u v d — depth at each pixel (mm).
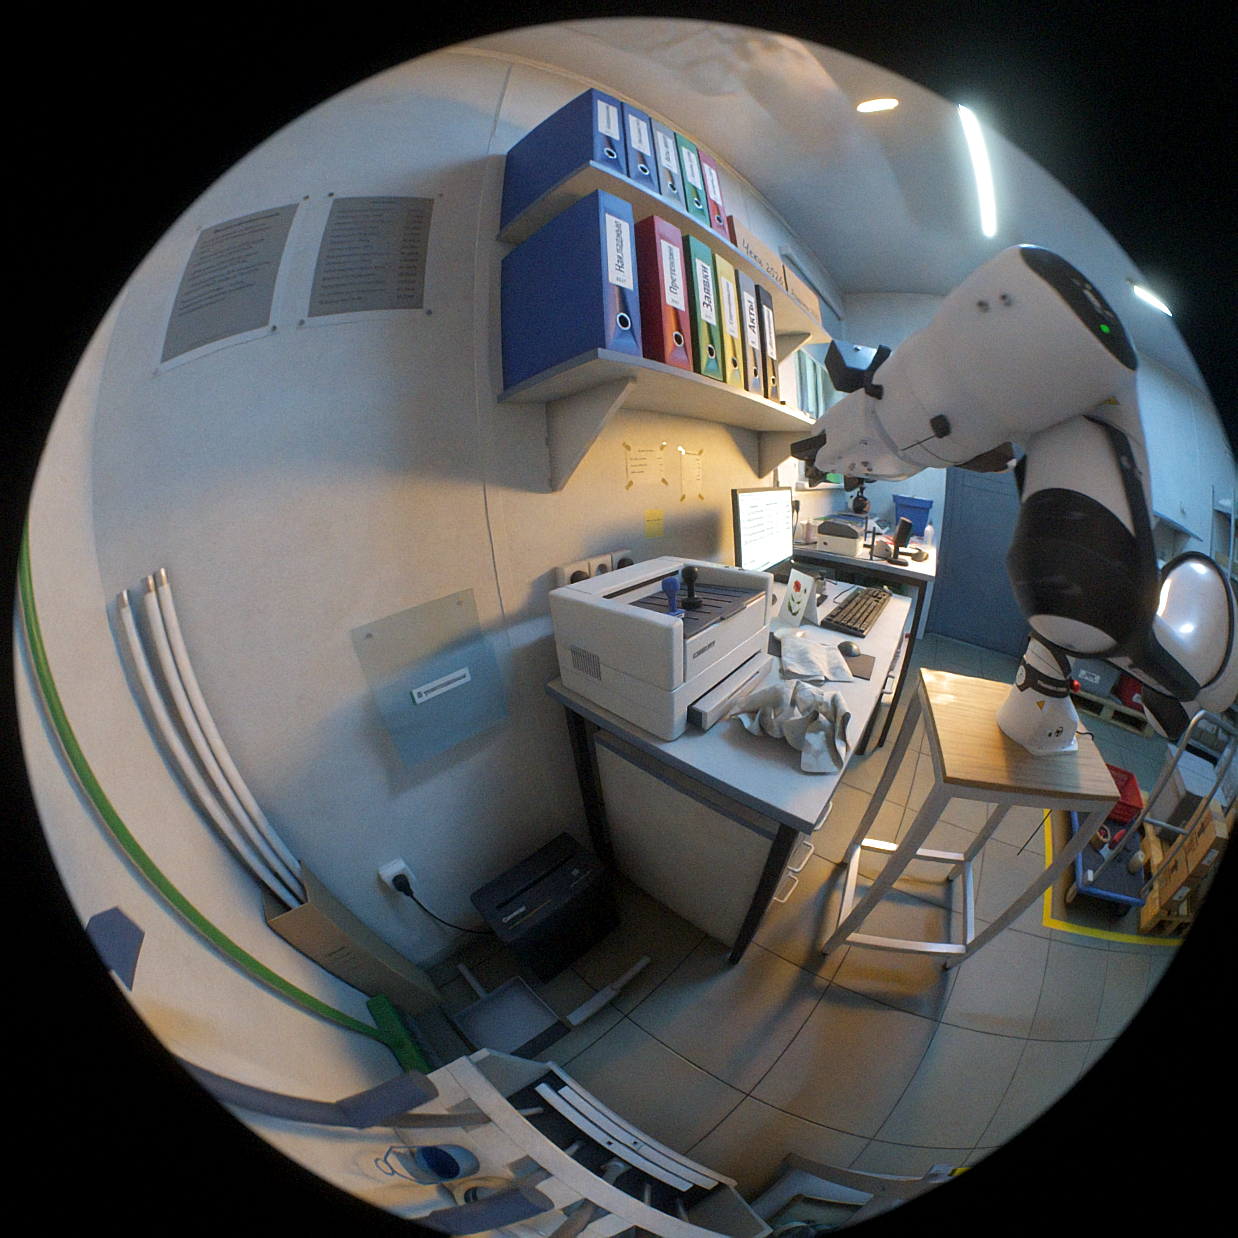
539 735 890
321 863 510
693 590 676
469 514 632
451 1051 503
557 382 517
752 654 769
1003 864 795
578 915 765
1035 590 115
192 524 265
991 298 62
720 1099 413
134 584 192
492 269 465
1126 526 61
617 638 615
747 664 744
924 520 1928
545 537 769
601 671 679
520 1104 386
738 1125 329
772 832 592
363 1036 312
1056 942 395
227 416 256
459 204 335
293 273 214
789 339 1040
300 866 446
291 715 457
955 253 781
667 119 406
